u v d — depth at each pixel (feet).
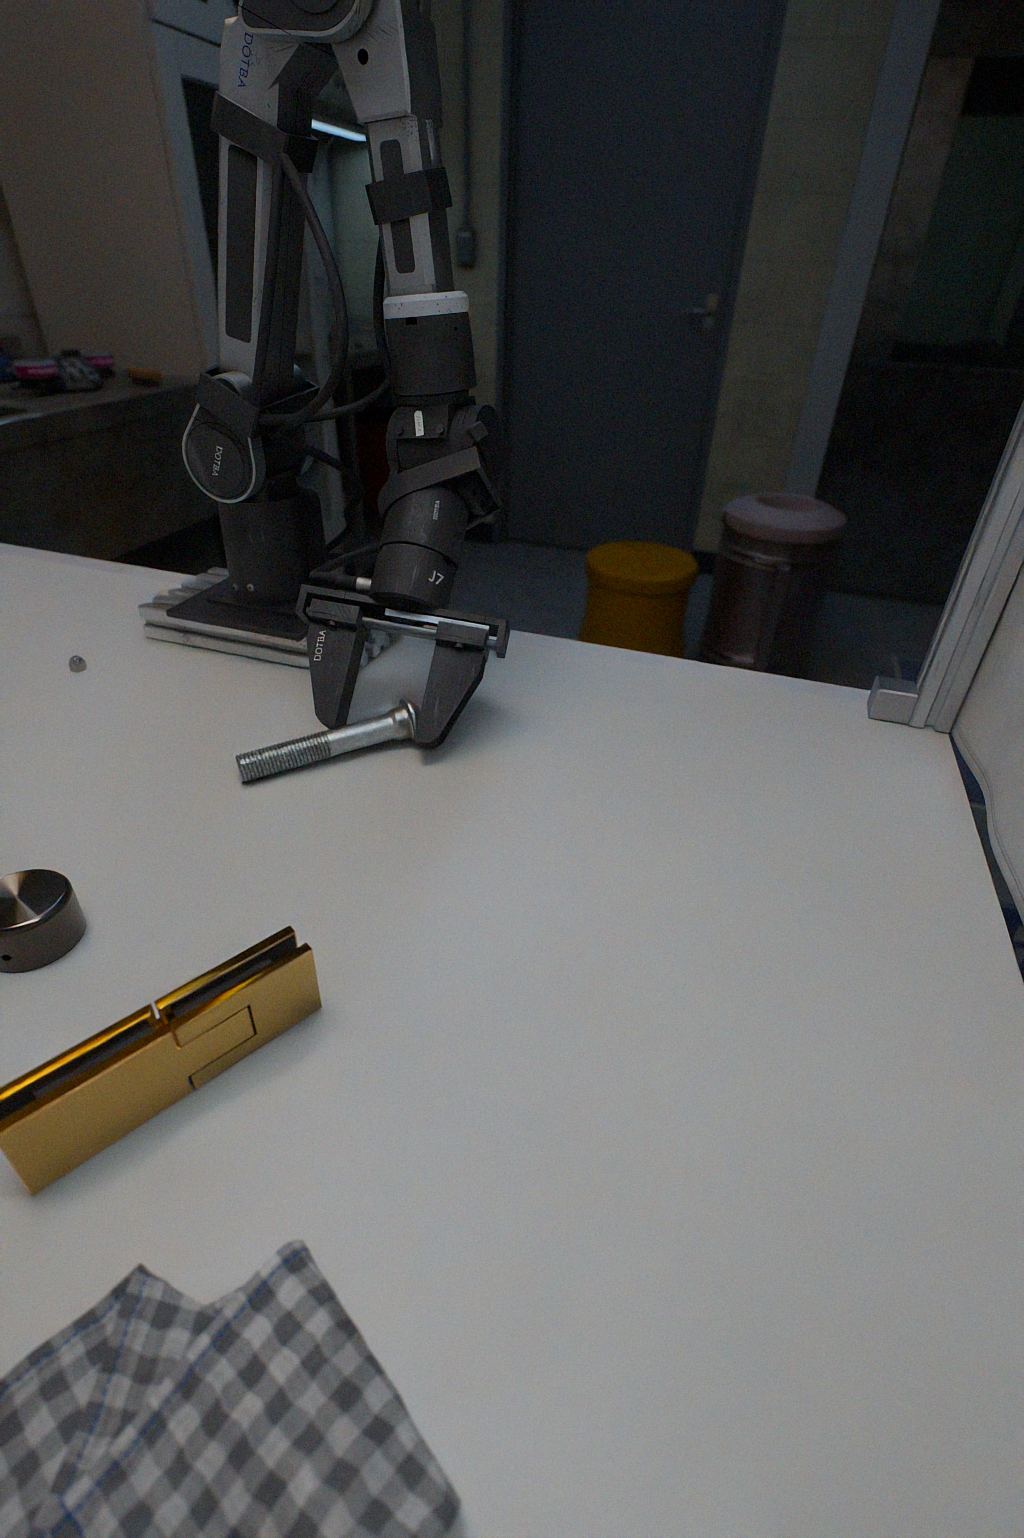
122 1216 0.900
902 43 7.832
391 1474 0.674
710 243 9.415
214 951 1.241
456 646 1.682
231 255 1.647
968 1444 0.755
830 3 7.835
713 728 1.899
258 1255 0.871
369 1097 1.038
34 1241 0.874
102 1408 0.733
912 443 9.678
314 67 1.495
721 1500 0.714
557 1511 0.703
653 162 9.162
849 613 10.233
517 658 2.185
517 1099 1.044
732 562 7.715
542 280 10.182
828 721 1.950
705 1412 0.768
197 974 1.201
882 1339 0.826
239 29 1.425
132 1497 0.684
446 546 1.720
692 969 1.249
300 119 1.563
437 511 1.708
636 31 8.585
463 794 1.627
